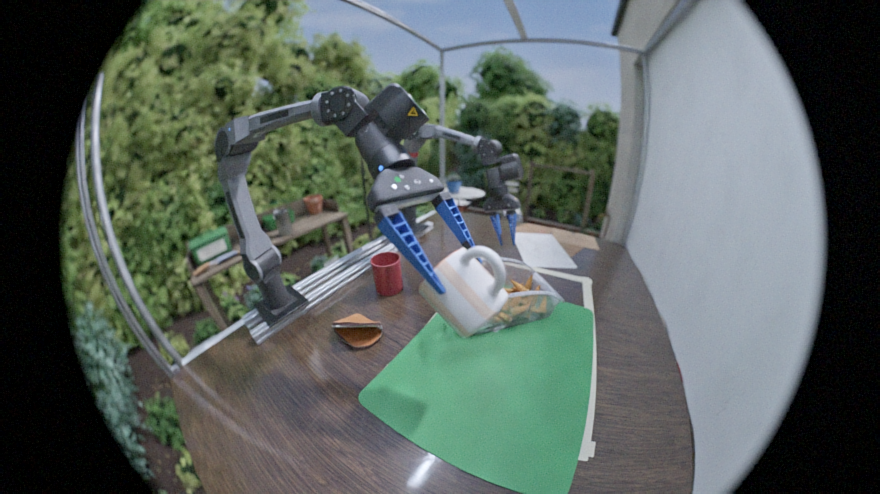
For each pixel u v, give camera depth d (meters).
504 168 0.575
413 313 0.510
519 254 0.780
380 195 0.229
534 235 0.935
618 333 0.397
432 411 0.285
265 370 0.308
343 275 0.599
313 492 0.133
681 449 0.102
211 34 0.856
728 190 0.191
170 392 0.473
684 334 0.280
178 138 0.986
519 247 0.829
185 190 1.146
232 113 1.523
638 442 0.163
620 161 1.908
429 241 0.885
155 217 0.834
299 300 0.474
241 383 0.261
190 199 1.187
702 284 0.264
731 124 0.142
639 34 0.815
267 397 0.257
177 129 0.932
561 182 3.898
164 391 0.439
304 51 2.143
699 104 0.241
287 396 0.272
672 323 0.351
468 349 0.406
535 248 0.820
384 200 0.231
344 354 0.385
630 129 1.524
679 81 0.300
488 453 0.216
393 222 0.250
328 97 0.239
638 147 1.490
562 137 3.647
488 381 0.336
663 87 0.410
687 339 0.263
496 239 0.902
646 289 0.529
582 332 0.417
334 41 2.471
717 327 0.179
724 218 0.208
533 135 3.956
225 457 0.115
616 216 1.919
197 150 1.330
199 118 1.140
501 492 0.159
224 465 0.101
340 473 0.174
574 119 3.449
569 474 0.160
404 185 0.257
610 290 0.551
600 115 3.077
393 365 0.368
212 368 0.260
